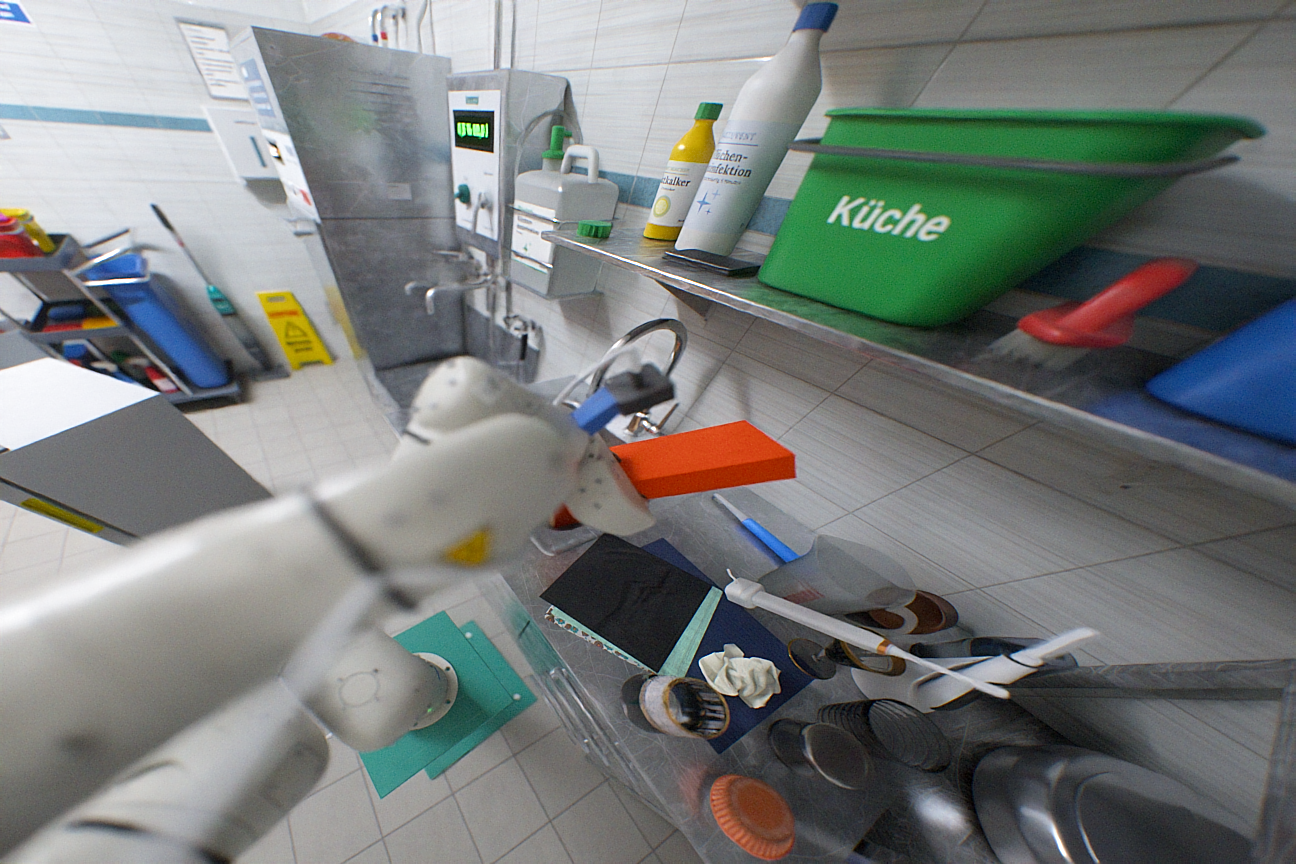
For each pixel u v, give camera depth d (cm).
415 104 95.1
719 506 73.5
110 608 10.2
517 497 15.7
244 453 193.4
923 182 28.4
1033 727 53.3
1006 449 44.6
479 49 82.6
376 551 12.2
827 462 62.4
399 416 89.0
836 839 38.6
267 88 86.1
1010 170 25.1
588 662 50.0
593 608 55.1
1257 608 35.8
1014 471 44.9
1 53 126.1
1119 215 27.5
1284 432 22.3
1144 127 21.0
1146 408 25.1
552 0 64.3
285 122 87.8
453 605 139.3
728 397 72.0
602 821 97.8
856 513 62.4
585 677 48.6
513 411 24.3
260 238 197.6
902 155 27.3
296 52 80.2
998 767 46.4
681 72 53.8
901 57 37.9
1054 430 41.0
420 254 126.0
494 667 123.2
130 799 18.8
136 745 10.0
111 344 207.1
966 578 54.0
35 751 8.5
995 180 25.8
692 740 44.2
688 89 54.1
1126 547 40.6
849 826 39.4
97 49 133.2
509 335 129.3
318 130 91.3
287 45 78.9
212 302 199.0
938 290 31.1
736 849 37.5
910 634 51.3
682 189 52.2
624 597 56.7
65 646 9.4
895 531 58.8
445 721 52.4
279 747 23.2
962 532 51.9
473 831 94.9
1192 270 24.4
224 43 143.4
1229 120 19.9
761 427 69.3
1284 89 25.7
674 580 59.5
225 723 23.1
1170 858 36.6
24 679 8.7
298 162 94.8
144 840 17.4
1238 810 42.8
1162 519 37.9
